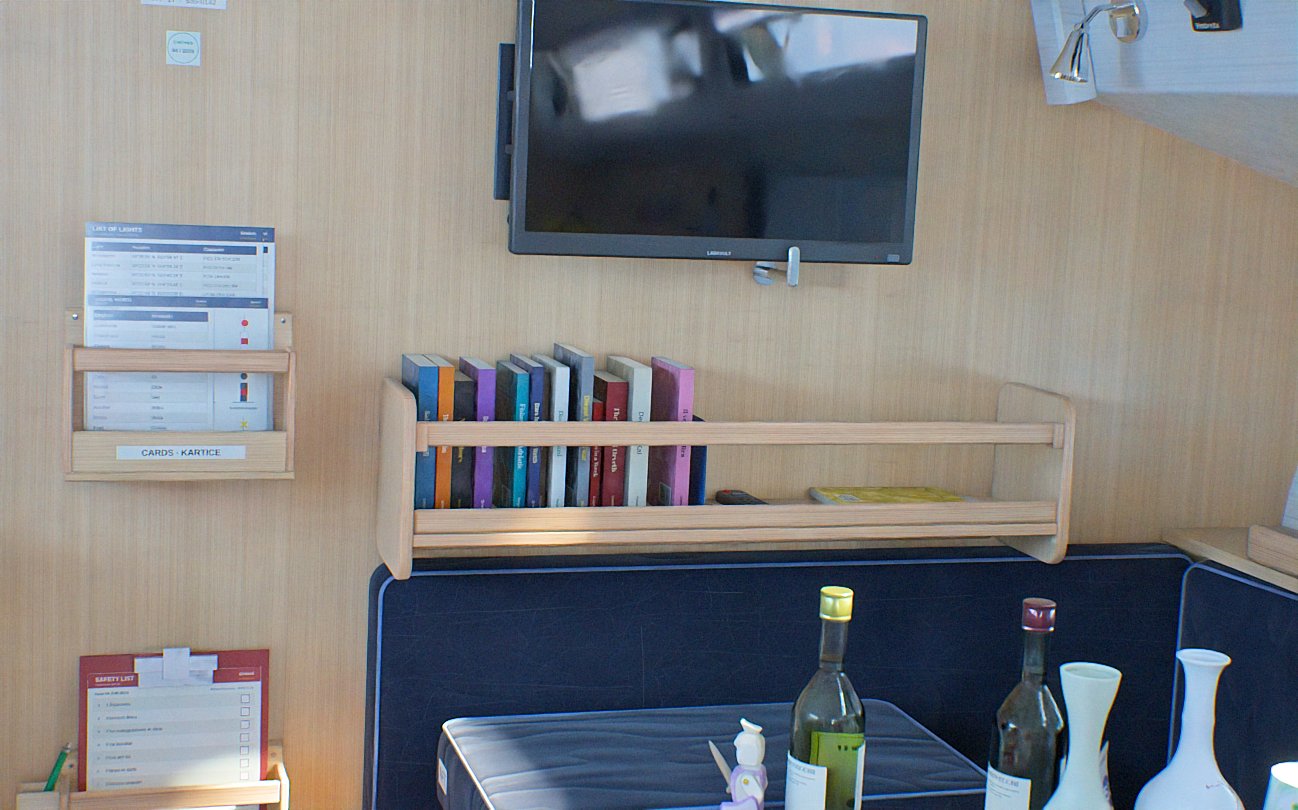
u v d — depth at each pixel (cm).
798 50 235.2
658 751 216.6
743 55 233.1
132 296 221.1
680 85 231.3
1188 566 264.6
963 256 256.2
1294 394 274.7
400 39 230.1
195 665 228.9
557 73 226.6
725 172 234.5
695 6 230.5
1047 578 257.8
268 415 227.0
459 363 236.8
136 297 221.2
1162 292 266.0
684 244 234.3
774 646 246.9
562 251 229.8
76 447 216.5
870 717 234.7
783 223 237.7
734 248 236.3
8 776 228.3
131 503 228.2
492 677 236.3
